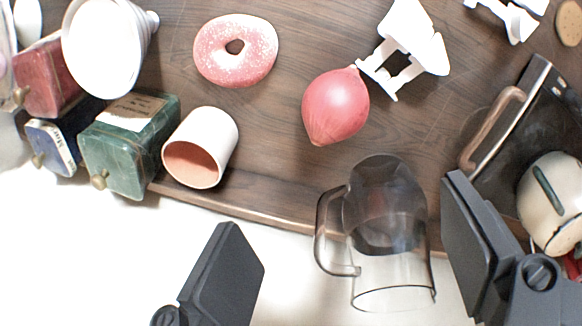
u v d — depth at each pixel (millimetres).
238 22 220
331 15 222
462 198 59
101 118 238
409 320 311
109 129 231
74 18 150
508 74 218
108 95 206
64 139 248
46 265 222
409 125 298
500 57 208
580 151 208
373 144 327
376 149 332
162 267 290
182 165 319
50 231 256
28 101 179
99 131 225
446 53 225
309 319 291
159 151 293
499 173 269
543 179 181
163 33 248
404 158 335
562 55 170
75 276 233
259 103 307
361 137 322
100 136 219
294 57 261
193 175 322
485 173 274
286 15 228
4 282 166
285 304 300
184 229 338
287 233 379
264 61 246
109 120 239
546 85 174
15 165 294
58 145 236
